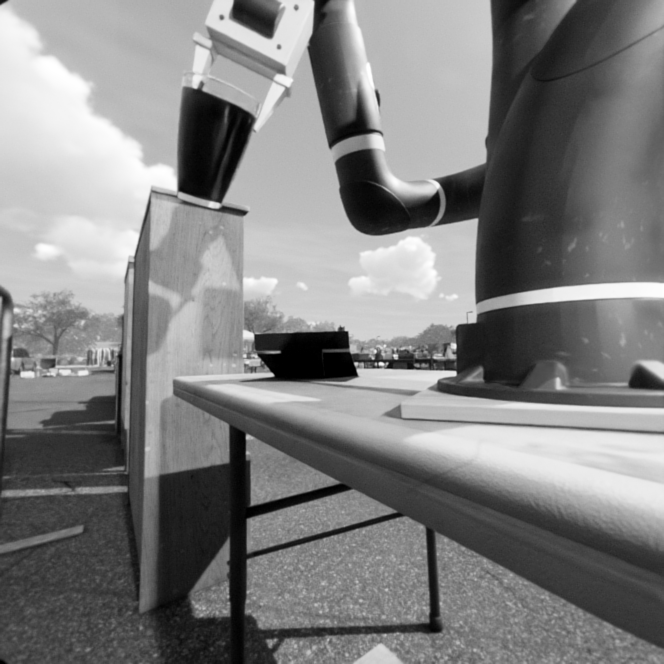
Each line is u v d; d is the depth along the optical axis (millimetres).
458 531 143
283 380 616
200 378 726
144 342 1063
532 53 279
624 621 98
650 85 206
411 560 1072
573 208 228
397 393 381
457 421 211
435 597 807
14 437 2907
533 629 806
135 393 1338
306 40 439
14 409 4600
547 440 163
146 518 897
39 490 1708
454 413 211
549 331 236
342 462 214
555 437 169
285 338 660
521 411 197
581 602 107
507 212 255
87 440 2744
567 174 226
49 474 1943
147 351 935
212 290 1047
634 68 204
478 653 744
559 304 235
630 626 97
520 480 124
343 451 214
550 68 226
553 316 236
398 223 593
